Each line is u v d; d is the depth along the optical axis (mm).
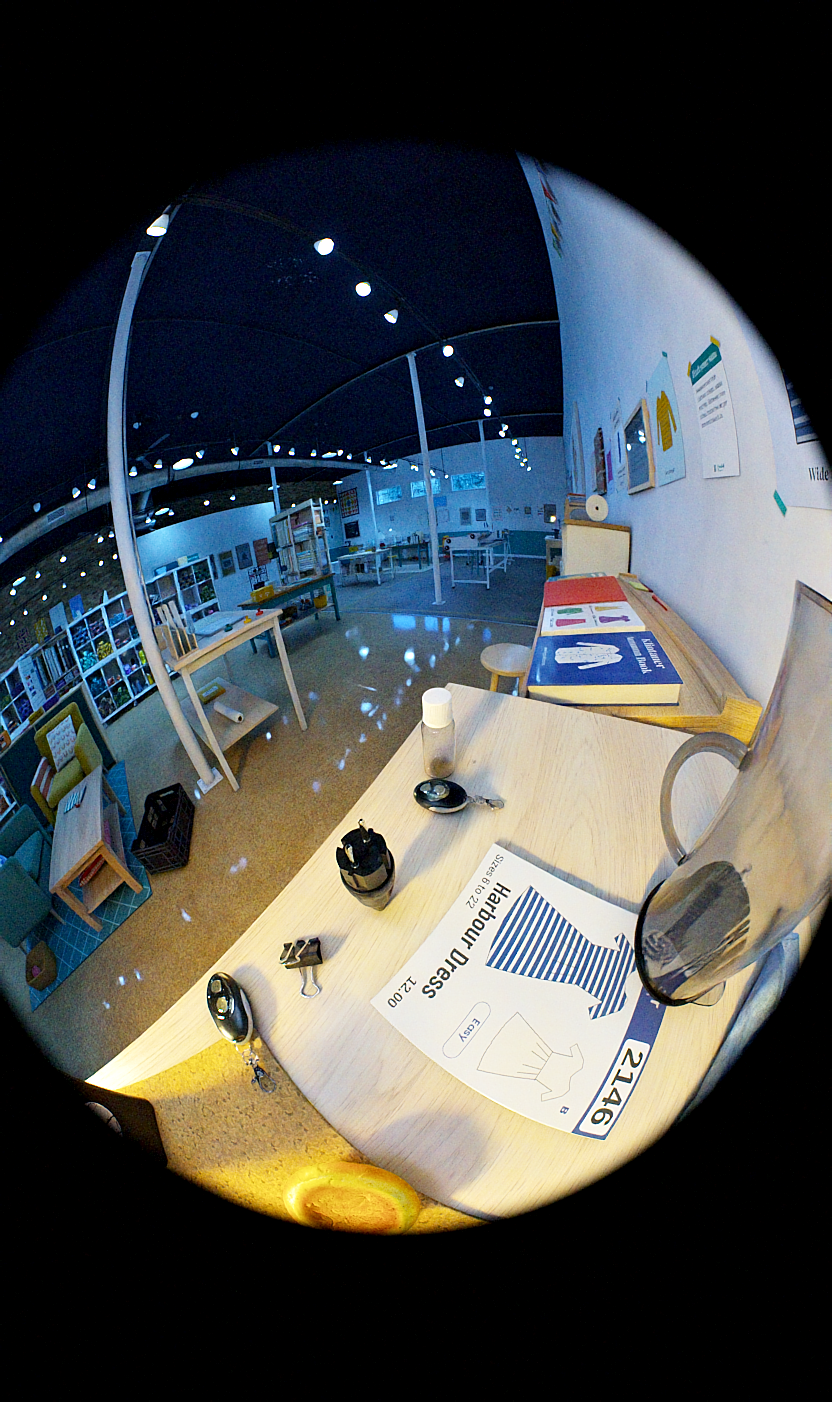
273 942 168
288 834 1371
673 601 583
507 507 8795
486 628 3493
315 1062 87
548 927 146
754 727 166
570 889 164
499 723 373
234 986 120
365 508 12210
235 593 7372
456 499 9756
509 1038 87
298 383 3286
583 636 545
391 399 4684
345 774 1730
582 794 244
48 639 2372
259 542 7681
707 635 372
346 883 163
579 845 200
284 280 1010
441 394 4547
